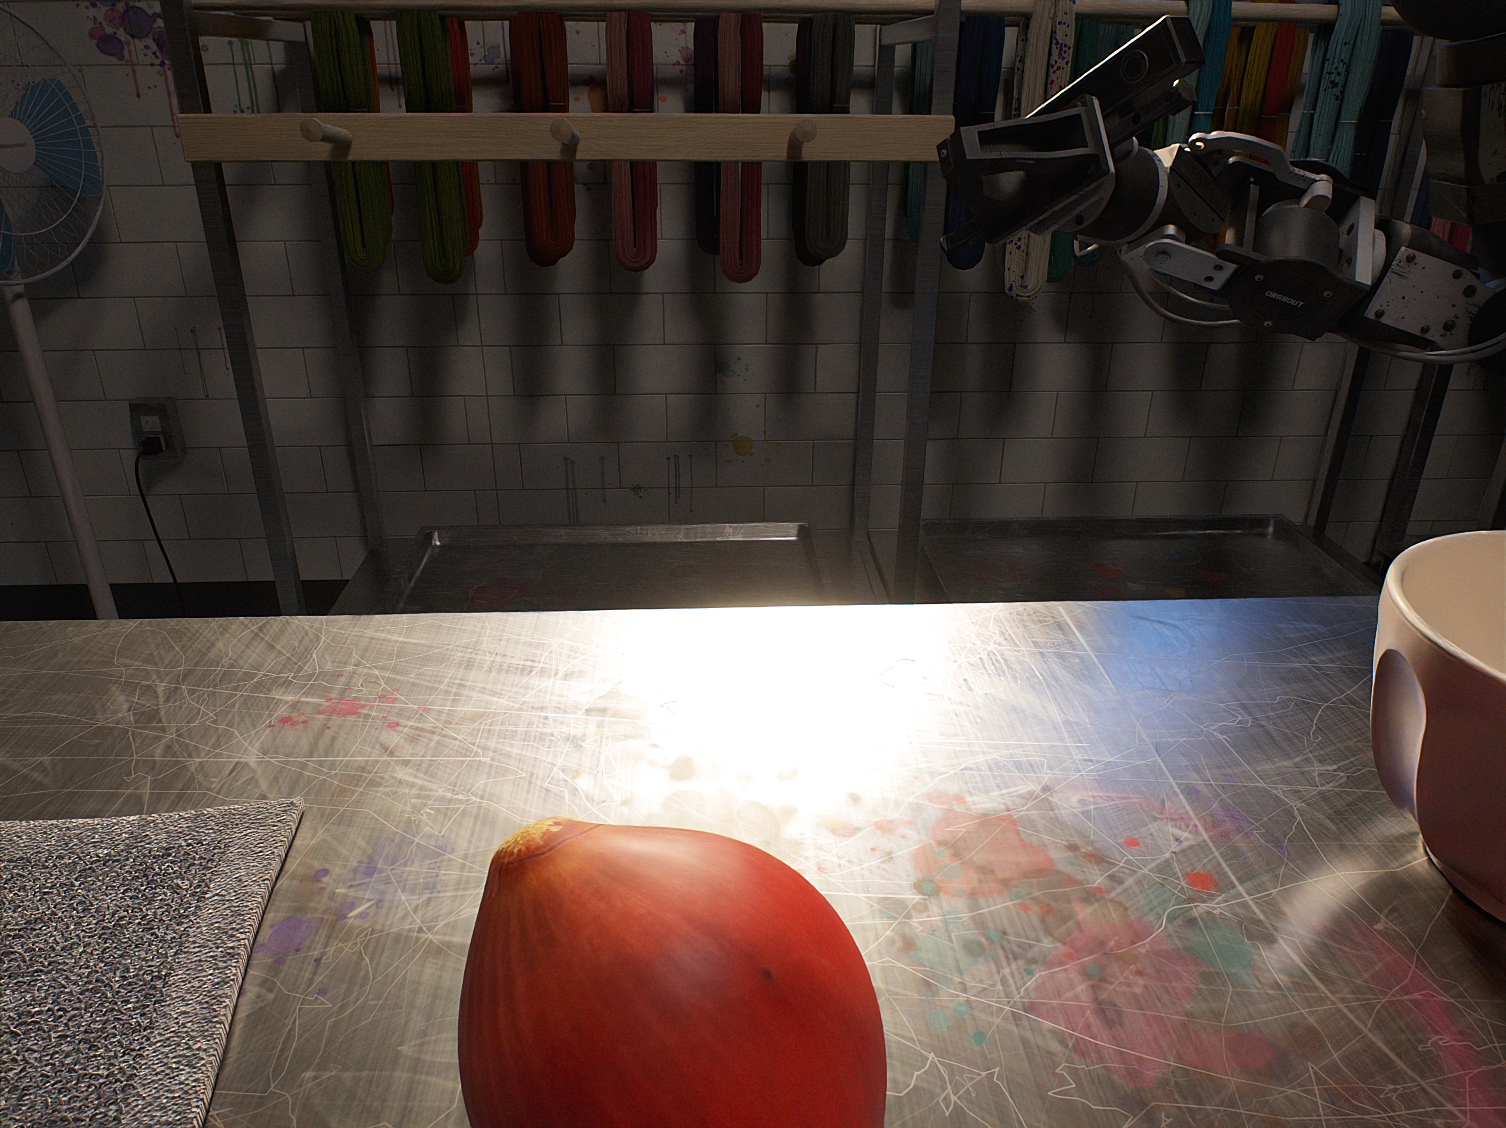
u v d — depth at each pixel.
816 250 1.707
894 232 2.002
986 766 0.321
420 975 0.245
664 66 1.857
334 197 1.888
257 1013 0.235
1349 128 1.522
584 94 1.869
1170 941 0.257
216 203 1.425
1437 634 0.242
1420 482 2.288
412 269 1.981
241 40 1.800
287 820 0.287
